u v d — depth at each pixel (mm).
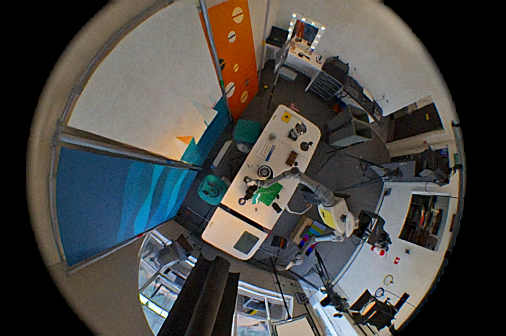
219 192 1664
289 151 1524
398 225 1358
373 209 2250
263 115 2311
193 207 2255
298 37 1404
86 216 366
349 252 2216
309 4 640
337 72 1448
